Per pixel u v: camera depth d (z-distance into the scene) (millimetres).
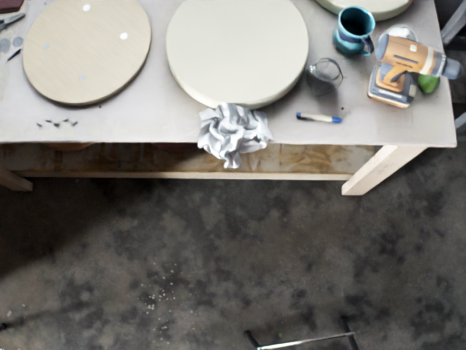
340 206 1907
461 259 1848
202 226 1896
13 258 1873
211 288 1841
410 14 1174
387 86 1053
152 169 1724
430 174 1932
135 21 1155
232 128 1086
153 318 1816
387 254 1860
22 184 1837
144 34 1145
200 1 1129
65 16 1164
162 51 1153
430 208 1899
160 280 1850
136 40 1142
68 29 1155
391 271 1844
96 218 1908
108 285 1847
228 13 1120
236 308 1822
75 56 1136
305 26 1110
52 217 1911
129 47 1138
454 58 1827
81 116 1117
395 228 1883
